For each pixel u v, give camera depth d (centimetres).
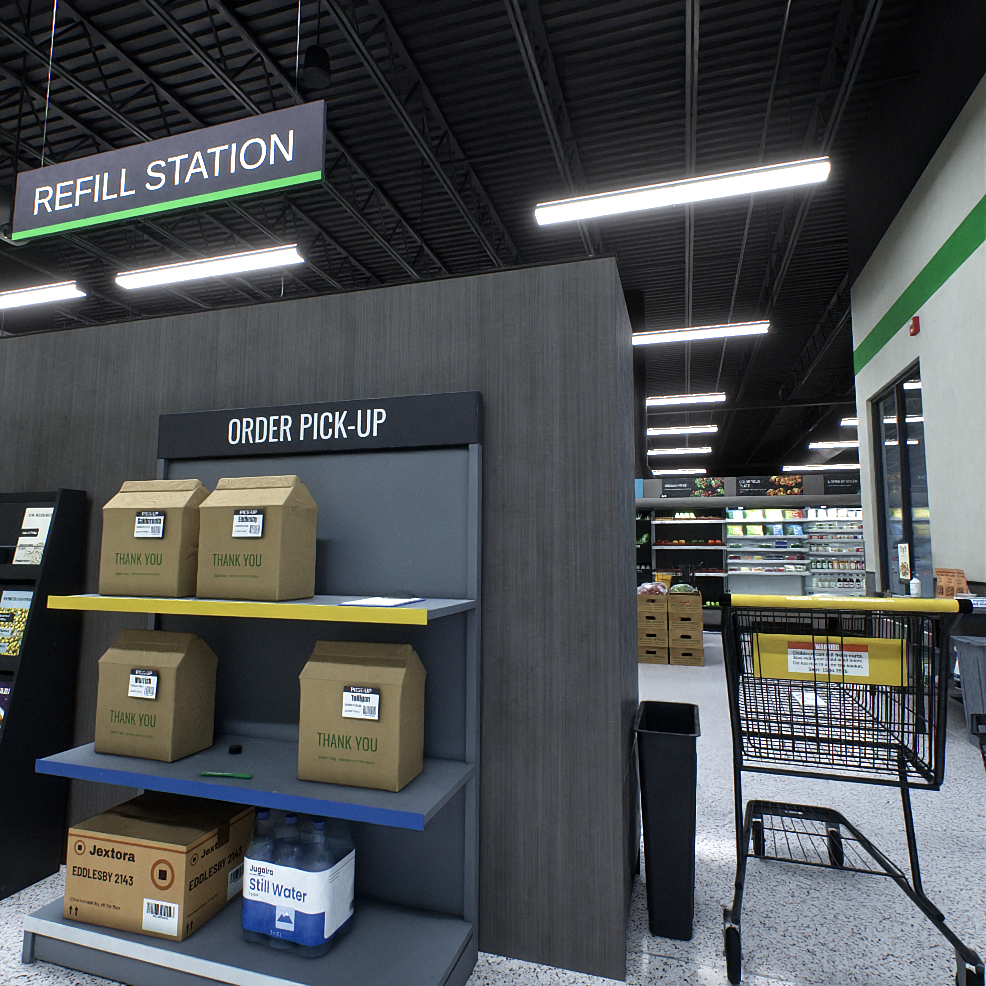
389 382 202.3
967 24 441.3
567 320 186.2
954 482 480.5
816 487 896.2
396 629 187.3
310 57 439.7
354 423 195.2
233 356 222.2
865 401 708.0
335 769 158.0
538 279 190.2
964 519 464.9
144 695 176.6
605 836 168.9
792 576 932.0
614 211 561.5
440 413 186.7
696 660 626.6
